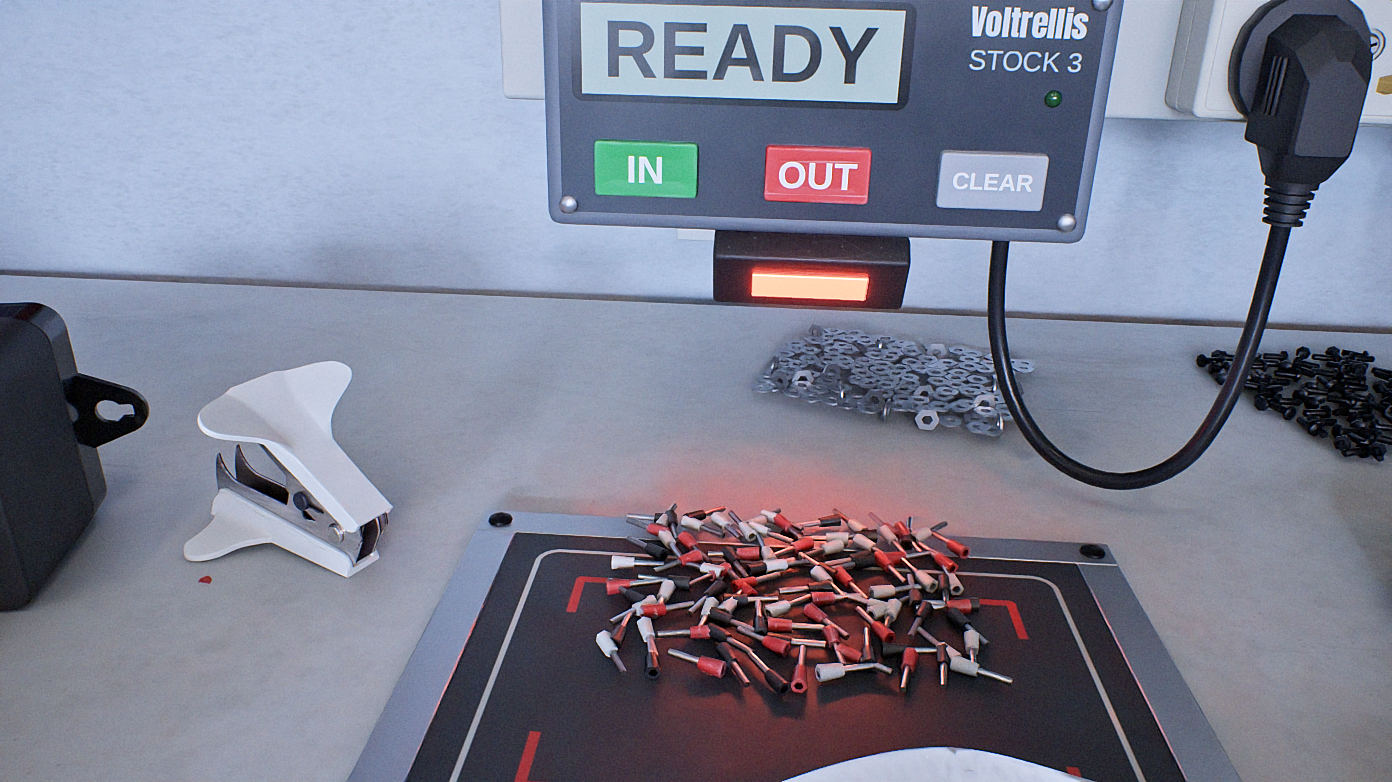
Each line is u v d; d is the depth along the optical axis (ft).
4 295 1.647
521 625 0.852
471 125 1.696
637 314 1.626
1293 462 1.188
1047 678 0.803
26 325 0.890
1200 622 0.895
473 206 1.748
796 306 1.775
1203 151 1.629
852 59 0.934
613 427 1.237
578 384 1.358
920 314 1.656
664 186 0.982
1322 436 1.234
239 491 0.982
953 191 0.965
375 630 0.860
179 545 0.974
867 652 0.806
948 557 0.963
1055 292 1.733
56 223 1.814
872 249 0.999
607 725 0.744
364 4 1.635
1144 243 1.691
